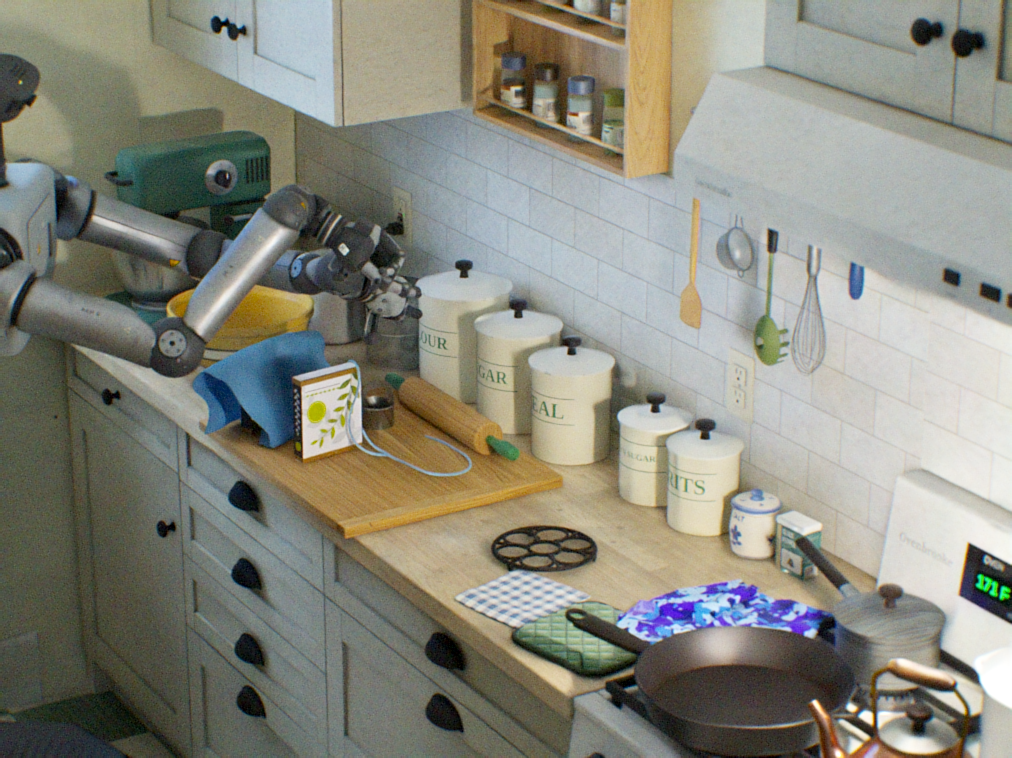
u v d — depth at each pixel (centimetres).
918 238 288.1
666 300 419.7
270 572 445.3
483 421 425.2
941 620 342.9
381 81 446.5
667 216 414.8
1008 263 276.2
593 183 433.1
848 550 387.7
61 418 527.2
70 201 443.9
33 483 528.6
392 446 430.8
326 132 520.5
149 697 510.1
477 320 442.7
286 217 400.8
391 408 438.3
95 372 505.3
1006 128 291.5
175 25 498.3
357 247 407.5
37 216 419.9
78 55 504.2
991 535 349.6
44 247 425.8
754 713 334.5
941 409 361.7
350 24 439.8
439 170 480.7
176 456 472.7
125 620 516.6
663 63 405.9
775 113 314.8
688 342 416.2
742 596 371.5
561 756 362.8
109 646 527.3
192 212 528.2
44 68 501.4
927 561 361.4
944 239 284.9
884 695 346.0
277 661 449.9
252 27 467.1
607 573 385.7
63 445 529.4
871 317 372.1
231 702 473.1
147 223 450.2
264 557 444.4
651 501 409.4
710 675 345.1
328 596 423.3
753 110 318.3
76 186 444.7
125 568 510.9
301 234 411.8
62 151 508.8
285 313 478.4
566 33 432.3
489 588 379.6
